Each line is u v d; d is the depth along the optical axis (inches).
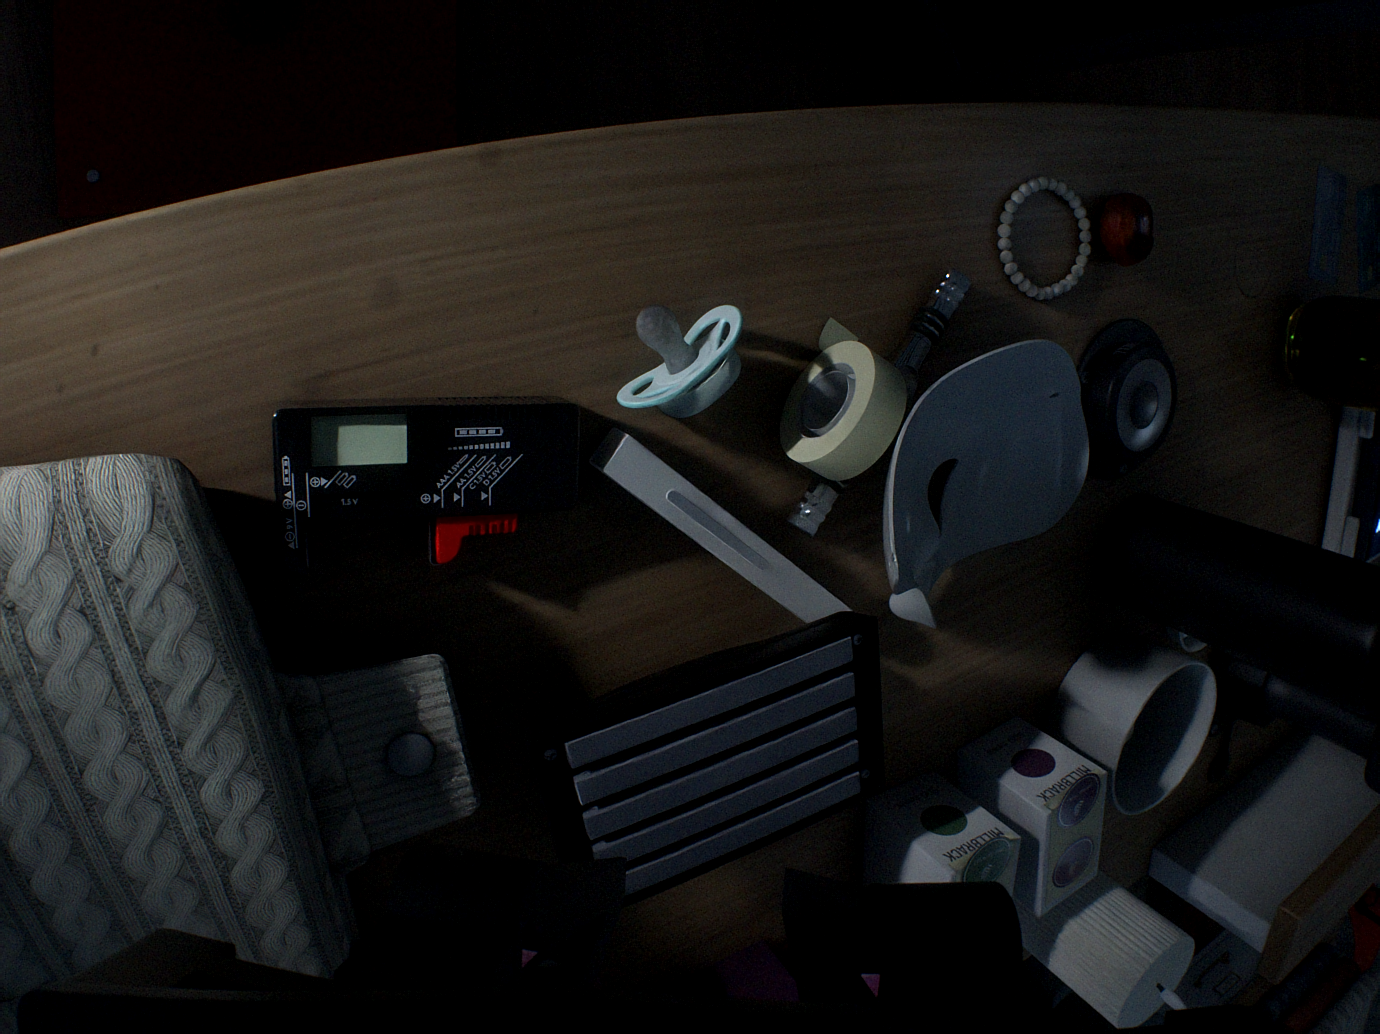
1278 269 20.17
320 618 11.91
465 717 13.34
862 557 16.01
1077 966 18.40
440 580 12.59
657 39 46.47
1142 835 24.52
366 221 10.78
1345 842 21.75
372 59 39.85
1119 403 17.21
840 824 17.81
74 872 9.17
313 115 39.42
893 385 12.82
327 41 38.60
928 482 14.97
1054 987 29.08
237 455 10.83
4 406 9.25
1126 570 18.39
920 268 14.88
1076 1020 35.67
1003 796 17.56
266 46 37.36
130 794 9.38
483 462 11.57
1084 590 19.42
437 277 11.41
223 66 36.73
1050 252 16.18
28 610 8.37
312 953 11.11
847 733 13.89
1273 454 22.18
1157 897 105.12
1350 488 23.70
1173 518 17.86
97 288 9.45
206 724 9.65
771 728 13.14
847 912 5.01
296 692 10.73
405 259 11.15
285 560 10.70
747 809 13.38
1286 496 23.18
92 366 9.67
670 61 47.18
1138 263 17.46
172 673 9.32
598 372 12.82
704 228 12.93
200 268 9.99
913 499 14.59
